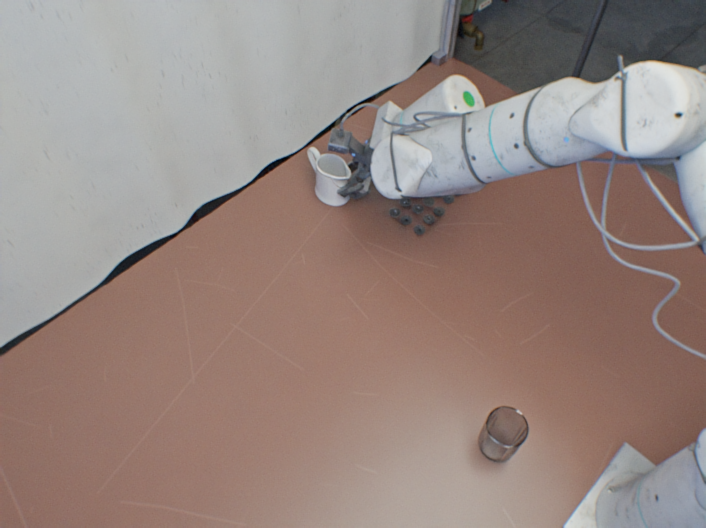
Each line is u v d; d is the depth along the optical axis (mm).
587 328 1096
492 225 1238
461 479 943
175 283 1163
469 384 1035
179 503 926
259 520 911
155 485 942
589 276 1163
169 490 938
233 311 1125
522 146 734
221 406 1017
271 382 1041
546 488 934
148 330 1103
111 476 951
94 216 1076
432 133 855
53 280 1073
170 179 1143
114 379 1047
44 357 1074
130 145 1019
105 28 861
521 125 725
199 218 2187
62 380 1047
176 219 1216
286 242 1218
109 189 1060
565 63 2687
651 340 1081
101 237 1117
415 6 1358
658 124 591
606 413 1003
